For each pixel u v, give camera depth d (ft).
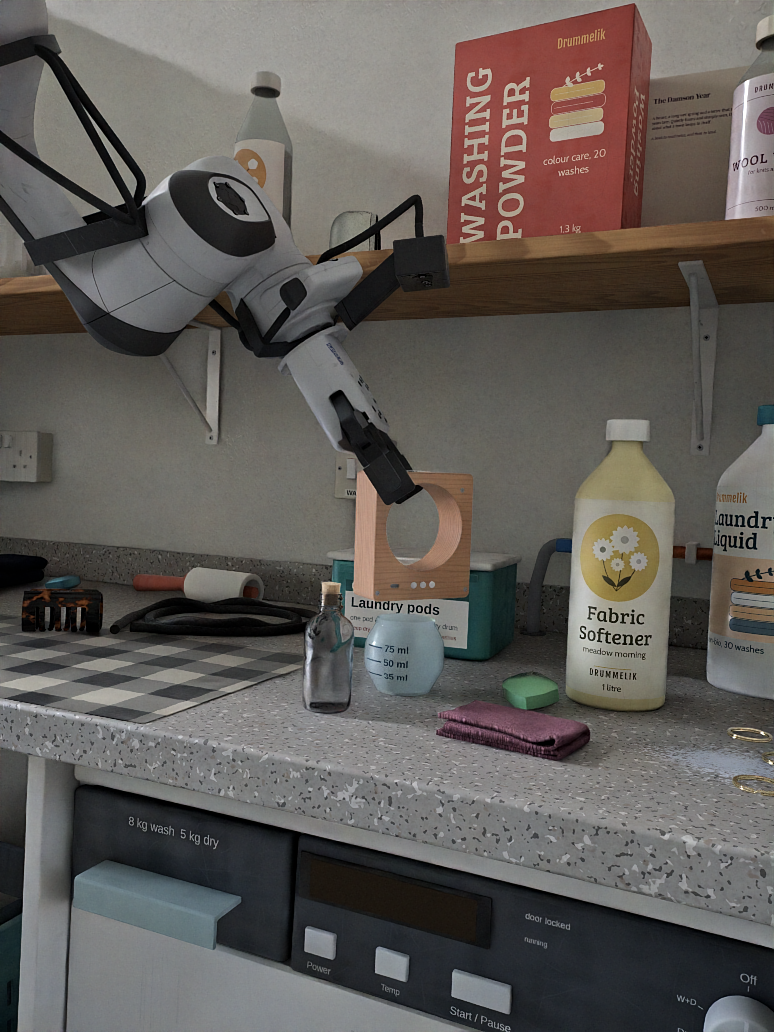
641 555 2.360
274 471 4.265
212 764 1.970
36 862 2.310
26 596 3.142
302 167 4.165
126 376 4.637
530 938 1.843
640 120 2.993
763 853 1.499
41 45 2.177
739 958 1.676
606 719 2.304
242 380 4.332
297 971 2.078
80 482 4.786
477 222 3.088
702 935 1.710
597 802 1.693
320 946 2.036
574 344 3.638
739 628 2.644
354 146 4.048
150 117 4.534
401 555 3.115
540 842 1.655
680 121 3.106
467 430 3.842
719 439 3.410
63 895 2.385
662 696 2.432
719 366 3.405
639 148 3.006
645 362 3.521
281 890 2.089
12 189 2.381
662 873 1.564
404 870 1.966
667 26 3.467
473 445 3.832
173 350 4.505
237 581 3.844
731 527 2.671
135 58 4.565
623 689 2.374
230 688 2.454
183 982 2.238
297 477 4.211
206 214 2.317
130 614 3.454
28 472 4.786
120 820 2.291
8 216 2.424
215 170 2.591
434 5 3.871
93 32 4.676
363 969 2.002
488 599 2.966
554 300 3.412
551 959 1.824
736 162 2.724
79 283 2.476
